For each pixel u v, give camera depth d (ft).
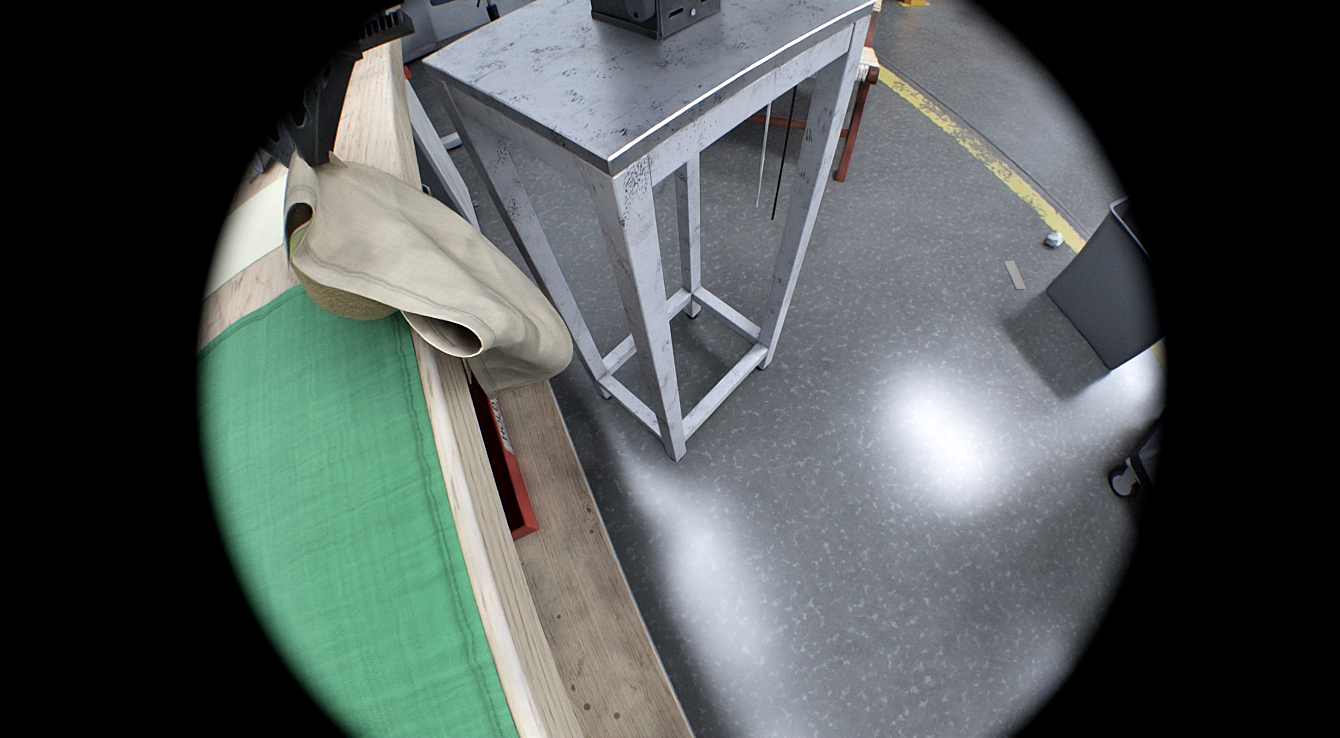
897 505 3.286
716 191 4.826
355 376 0.596
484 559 0.492
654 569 3.184
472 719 0.409
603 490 3.454
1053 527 3.114
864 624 2.942
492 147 1.539
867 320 4.010
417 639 0.445
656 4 1.069
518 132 1.154
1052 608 2.854
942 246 4.360
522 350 0.753
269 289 0.692
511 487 2.671
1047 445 3.403
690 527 3.301
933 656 2.810
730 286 4.249
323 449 0.547
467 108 1.279
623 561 3.218
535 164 5.210
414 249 0.571
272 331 0.643
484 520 0.539
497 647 0.444
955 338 3.886
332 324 0.639
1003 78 5.872
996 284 4.129
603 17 1.221
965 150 5.035
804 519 3.283
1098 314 3.553
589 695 2.174
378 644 0.441
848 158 4.643
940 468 3.387
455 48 1.243
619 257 1.281
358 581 0.472
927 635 2.875
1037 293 4.066
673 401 2.377
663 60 1.106
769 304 2.964
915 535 3.181
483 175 1.649
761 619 3.001
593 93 1.050
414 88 6.380
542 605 2.382
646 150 0.998
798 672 2.837
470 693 0.421
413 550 0.488
